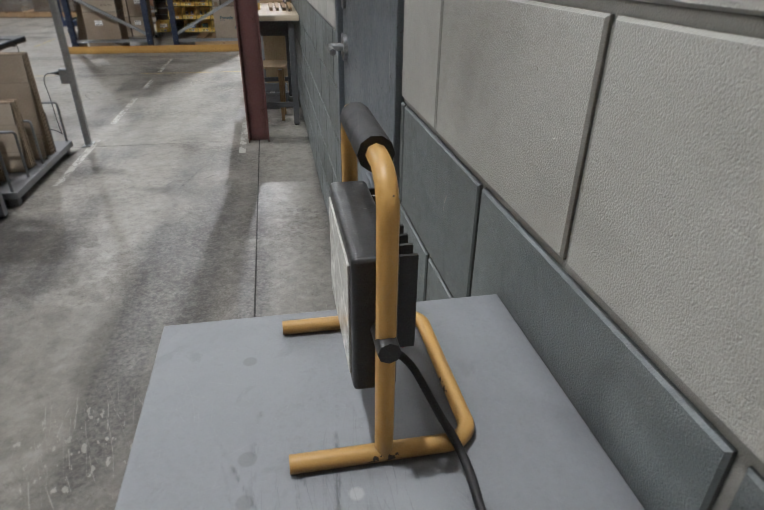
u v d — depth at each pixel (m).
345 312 0.393
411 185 0.985
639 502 0.381
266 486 0.389
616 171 0.379
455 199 0.739
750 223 0.273
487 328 0.558
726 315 0.293
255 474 0.398
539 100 0.482
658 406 0.355
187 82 6.121
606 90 0.383
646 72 0.340
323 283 2.383
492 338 0.544
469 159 0.674
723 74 0.282
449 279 0.797
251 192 3.292
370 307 0.362
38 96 3.454
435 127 0.818
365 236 0.372
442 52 0.746
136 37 9.409
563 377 0.479
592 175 0.409
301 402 0.463
